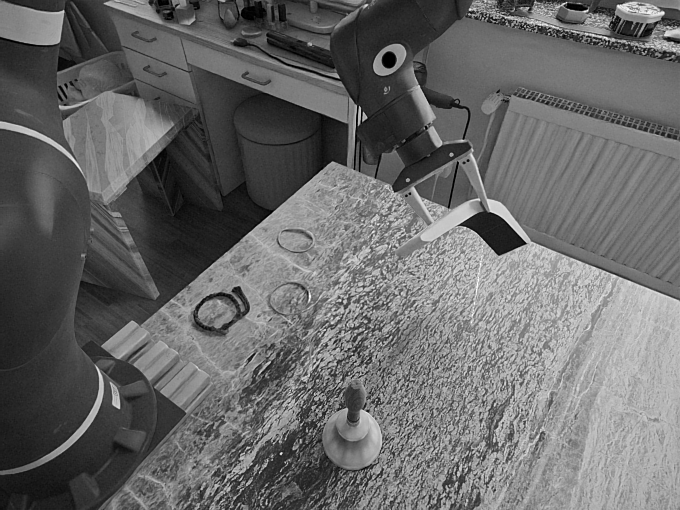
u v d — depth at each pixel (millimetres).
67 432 463
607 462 593
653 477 582
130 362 668
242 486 567
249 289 782
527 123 1386
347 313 749
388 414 631
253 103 1804
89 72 2263
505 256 843
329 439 592
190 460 587
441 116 1658
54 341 373
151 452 585
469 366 684
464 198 1830
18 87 416
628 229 1413
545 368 684
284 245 856
